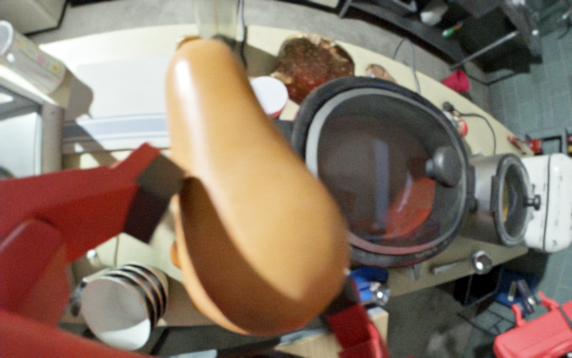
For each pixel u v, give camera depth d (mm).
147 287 240
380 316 483
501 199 322
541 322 191
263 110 57
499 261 695
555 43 841
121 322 229
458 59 1338
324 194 65
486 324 2172
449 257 547
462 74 1337
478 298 955
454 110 446
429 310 1908
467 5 740
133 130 257
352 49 354
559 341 156
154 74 246
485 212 349
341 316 89
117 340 204
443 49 1263
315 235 54
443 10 960
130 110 247
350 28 1170
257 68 309
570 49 743
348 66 287
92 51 189
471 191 282
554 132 1172
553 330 170
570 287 1141
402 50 1338
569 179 349
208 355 391
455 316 2139
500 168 311
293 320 55
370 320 85
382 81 197
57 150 198
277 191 51
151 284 263
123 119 246
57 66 158
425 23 1156
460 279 930
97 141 235
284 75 281
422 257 257
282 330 57
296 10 1025
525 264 1686
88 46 183
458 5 1025
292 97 340
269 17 987
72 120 205
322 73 276
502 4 600
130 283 214
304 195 56
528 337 194
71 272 244
